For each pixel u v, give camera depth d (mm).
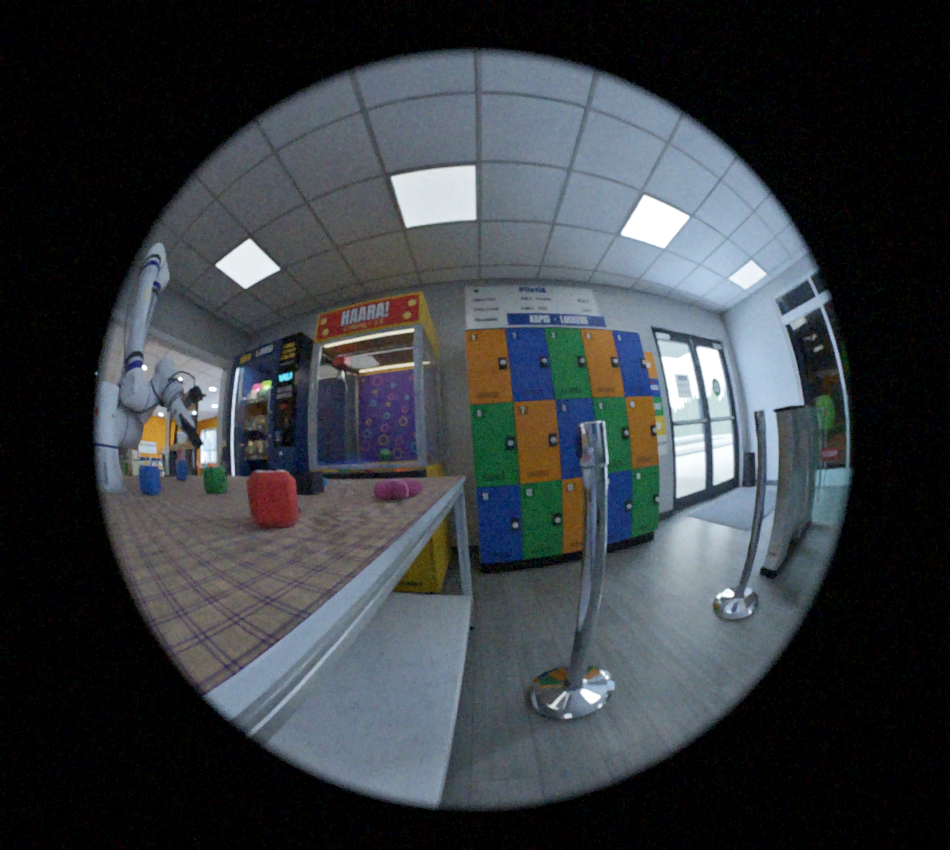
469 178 1094
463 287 2360
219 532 193
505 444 1760
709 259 1366
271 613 89
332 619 121
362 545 246
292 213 999
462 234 1696
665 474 2177
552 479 1734
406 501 534
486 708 481
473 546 2156
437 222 1517
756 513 542
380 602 214
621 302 2350
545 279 2367
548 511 1714
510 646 862
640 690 370
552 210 1388
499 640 919
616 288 2367
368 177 943
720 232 916
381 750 162
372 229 1472
